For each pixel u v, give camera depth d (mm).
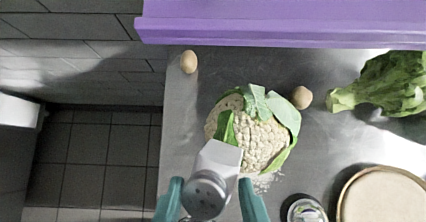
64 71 745
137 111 1360
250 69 450
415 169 405
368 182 387
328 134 420
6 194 993
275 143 297
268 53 456
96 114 1361
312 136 420
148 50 574
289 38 162
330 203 394
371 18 169
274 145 298
